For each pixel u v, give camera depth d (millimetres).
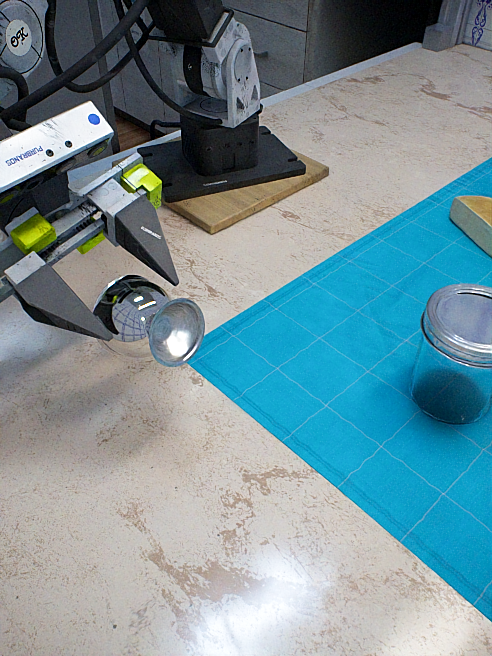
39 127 336
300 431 438
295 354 497
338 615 342
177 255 601
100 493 400
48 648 328
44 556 367
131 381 474
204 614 342
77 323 357
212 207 644
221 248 611
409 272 581
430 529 381
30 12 361
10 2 348
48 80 1502
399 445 429
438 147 784
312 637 333
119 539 375
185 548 371
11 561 364
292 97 905
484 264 592
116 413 450
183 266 587
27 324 523
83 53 1615
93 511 390
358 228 640
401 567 363
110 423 443
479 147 785
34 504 393
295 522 385
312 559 367
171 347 373
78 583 355
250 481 407
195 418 447
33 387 469
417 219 652
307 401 459
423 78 967
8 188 322
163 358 363
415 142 794
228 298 551
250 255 602
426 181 716
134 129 2633
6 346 503
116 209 386
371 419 447
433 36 1053
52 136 338
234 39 580
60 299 356
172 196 646
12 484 404
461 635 334
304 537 377
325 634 334
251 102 659
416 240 622
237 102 639
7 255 378
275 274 579
